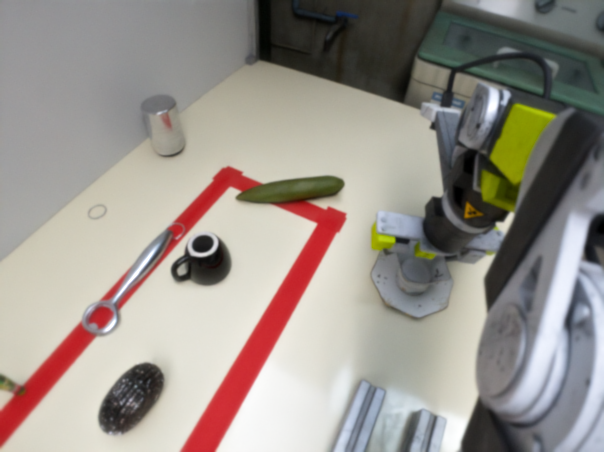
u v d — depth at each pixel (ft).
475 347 1.418
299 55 4.651
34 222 1.606
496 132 0.744
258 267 1.599
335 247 1.699
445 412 1.249
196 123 2.248
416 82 2.520
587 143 0.335
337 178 1.820
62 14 1.347
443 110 1.273
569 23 2.746
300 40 4.486
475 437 0.454
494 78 2.277
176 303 1.457
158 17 1.817
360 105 2.509
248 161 2.044
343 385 1.295
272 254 1.649
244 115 2.334
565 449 0.305
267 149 2.124
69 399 1.177
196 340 1.364
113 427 0.996
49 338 1.309
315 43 4.435
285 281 1.563
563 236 0.352
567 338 0.346
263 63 2.822
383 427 1.207
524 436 0.353
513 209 0.857
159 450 1.107
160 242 1.584
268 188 1.777
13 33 1.207
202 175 1.948
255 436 1.163
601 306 0.324
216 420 1.185
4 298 1.394
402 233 1.255
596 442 0.291
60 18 1.347
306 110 2.418
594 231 0.389
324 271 1.610
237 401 1.232
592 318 0.318
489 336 0.452
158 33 1.865
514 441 0.379
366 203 1.897
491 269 0.526
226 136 2.180
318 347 1.384
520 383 0.350
